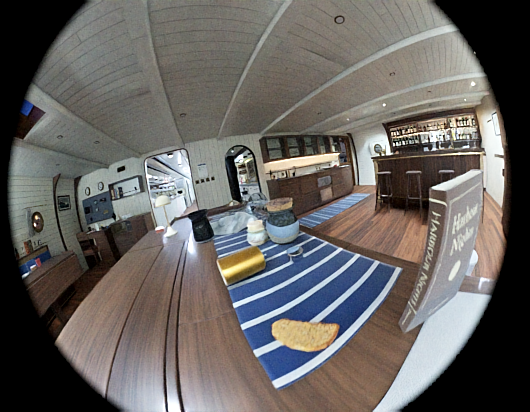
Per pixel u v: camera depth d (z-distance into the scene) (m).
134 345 0.093
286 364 0.101
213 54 0.796
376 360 0.054
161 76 0.811
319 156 4.346
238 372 0.095
